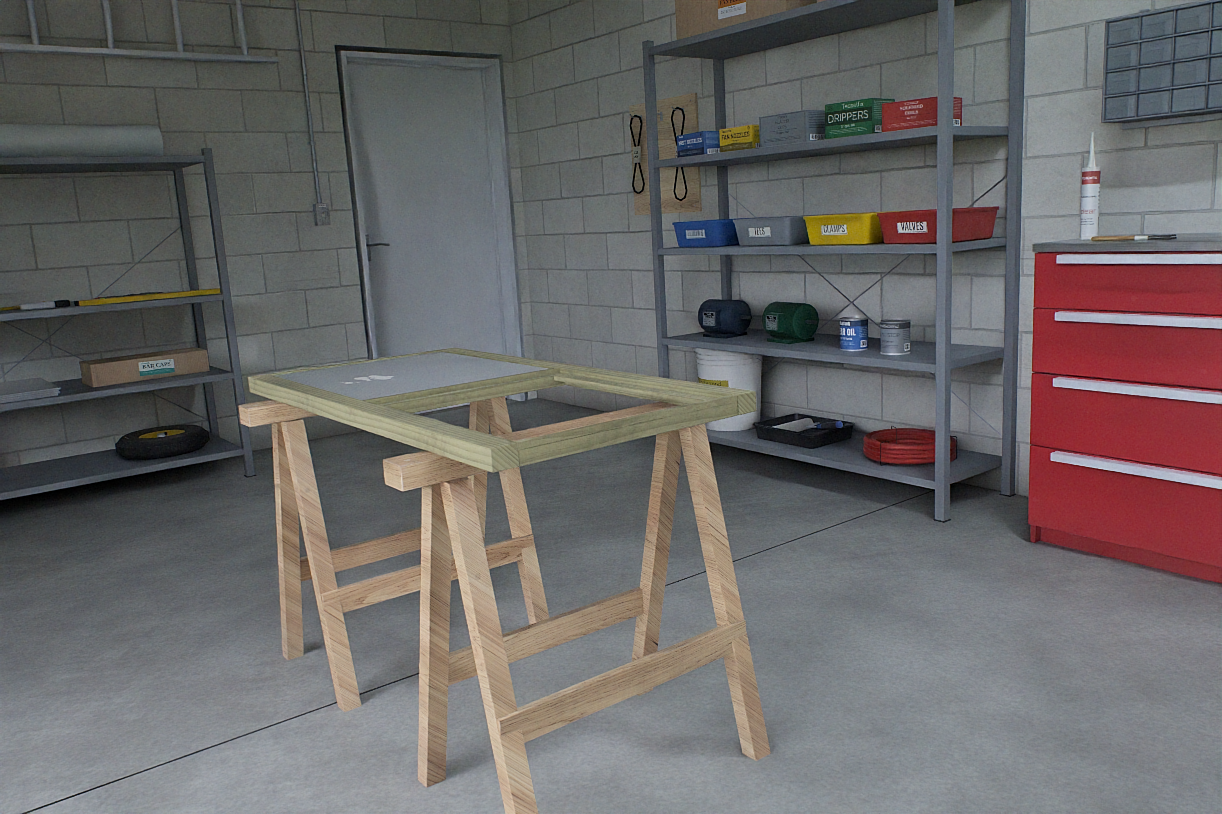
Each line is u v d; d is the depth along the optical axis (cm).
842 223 358.4
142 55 449.4
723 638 197.7
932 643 247.4
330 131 519.4
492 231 602.9
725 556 200.8
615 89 509.6
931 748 200.4
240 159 493.3
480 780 198.4
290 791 198.5
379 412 188.8
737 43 403.3
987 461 360.1
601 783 194.9
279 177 506.1
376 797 194.6
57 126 416.5
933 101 325.0
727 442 419.5
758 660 243.7
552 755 206.1
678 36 411.1
